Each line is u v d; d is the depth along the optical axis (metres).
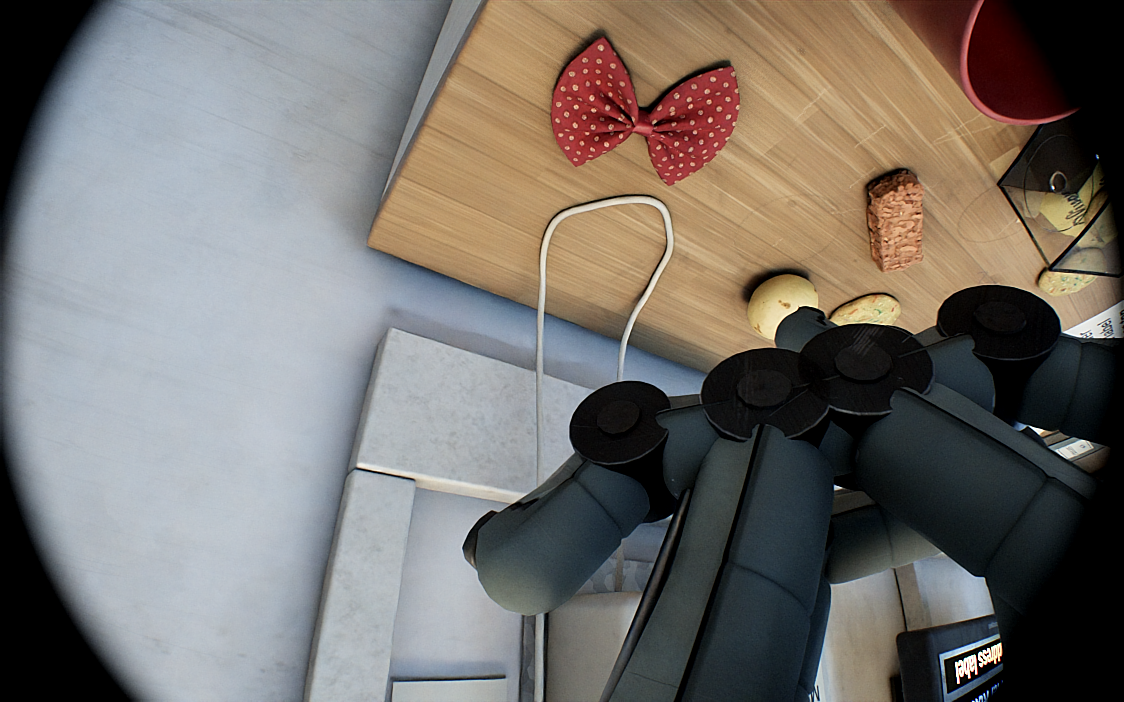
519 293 0.423
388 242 0.372
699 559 0.054
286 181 0.377
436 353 0.350
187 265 0.308
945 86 0.244
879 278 0.390
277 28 0.442
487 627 0.312
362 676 0.240
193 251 0.314
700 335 0.473
